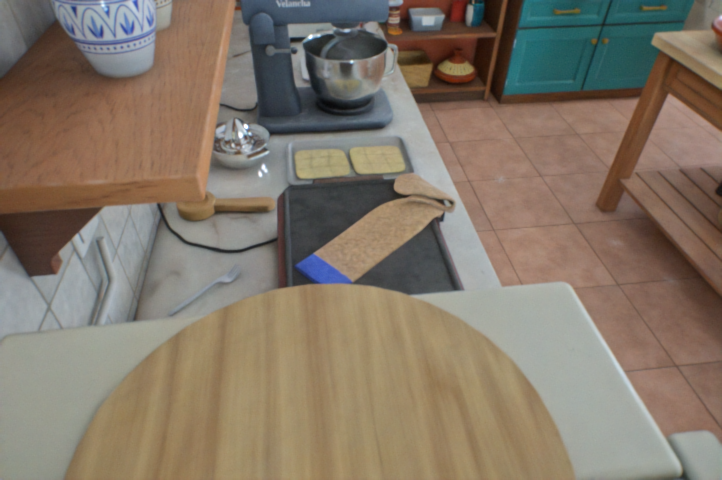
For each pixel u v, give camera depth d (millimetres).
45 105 479
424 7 3236
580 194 2611
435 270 816
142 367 337
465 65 3306
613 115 3264
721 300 2074
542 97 3372
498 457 293
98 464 287
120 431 302
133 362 348
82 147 424
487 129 3108
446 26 3176
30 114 465
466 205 2527
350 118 1310
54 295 592
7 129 444
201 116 468
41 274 542
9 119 457
